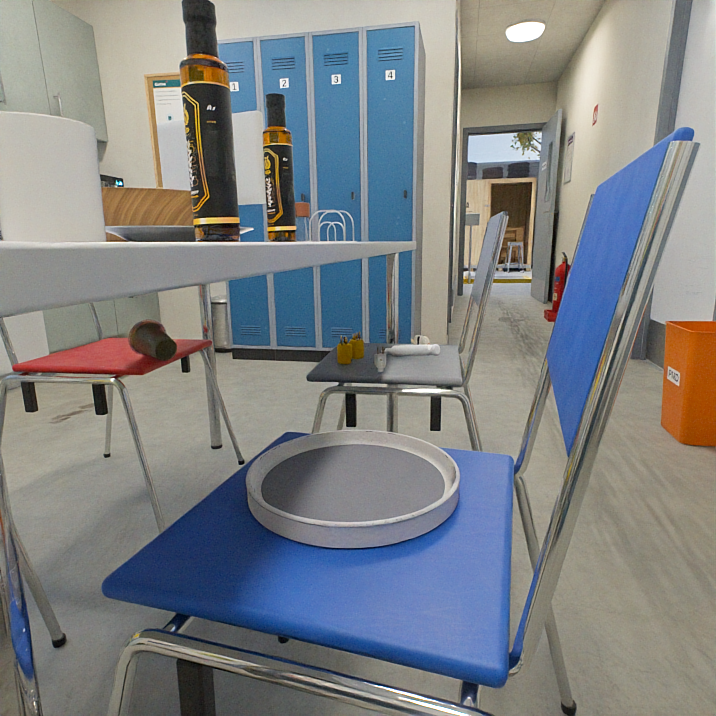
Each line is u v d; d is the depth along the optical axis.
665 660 0.927
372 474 0.629
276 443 0.763
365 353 1.375
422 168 3.204
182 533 0.531
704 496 1.500
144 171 3.674
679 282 2.715
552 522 0.348
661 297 2.946
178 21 3.401
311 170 2.947
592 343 0.359
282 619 0.411
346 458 0.676
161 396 2.538
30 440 1.995
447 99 3.184
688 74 2.733
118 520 1.405
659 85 2.941
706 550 1.245
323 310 3.118
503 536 0.518
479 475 0.651
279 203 0.844
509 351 3.459
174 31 3.420
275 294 3.156
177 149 1.582
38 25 3.083
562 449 1.835
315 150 2.919
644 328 3.120
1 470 0.236
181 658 0.415
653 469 1.673
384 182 2.883
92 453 1.858
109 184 3.519
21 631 0.248
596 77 4.391
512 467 0.681
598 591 1.101
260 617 0.416
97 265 0.215
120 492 1.563
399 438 0.714
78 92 3.388
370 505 0.555
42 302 0.188
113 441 1.967
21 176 0.402
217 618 0.427
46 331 2.856
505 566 0.472
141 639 0.426
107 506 1.481
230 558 0.488
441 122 3.219
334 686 0.376
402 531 0.504
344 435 0.731
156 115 3.552
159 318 3.892
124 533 1.342
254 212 3.068
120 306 3.451
